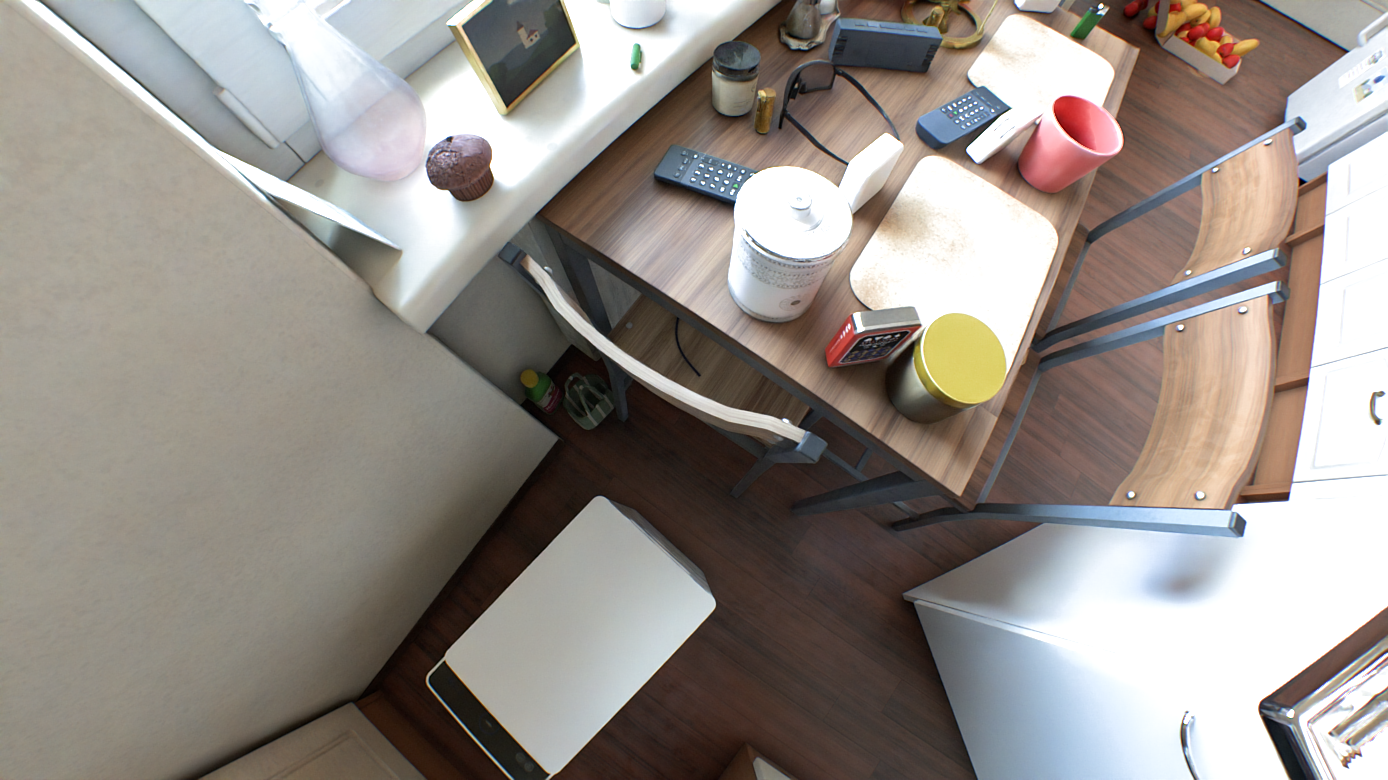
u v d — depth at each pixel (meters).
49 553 0.270
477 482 0.905
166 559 0.364
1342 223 1.231
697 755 0.988
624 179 0.567
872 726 1.001
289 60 0.389
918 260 0.528
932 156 0.578
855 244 0.537
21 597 0.264
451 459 0.764
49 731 0.329
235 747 0.621
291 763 0.675
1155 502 0.452
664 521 1.164
